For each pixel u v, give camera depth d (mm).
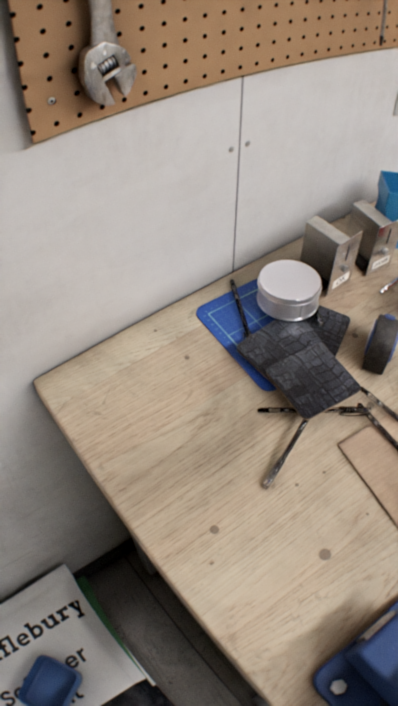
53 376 735
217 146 658
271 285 761
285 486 640
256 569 576
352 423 693
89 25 413
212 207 734
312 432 685
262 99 643
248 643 523
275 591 560
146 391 722
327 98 714
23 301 632
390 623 470
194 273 810
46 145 506
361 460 655
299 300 742
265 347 743
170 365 748
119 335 780
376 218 807
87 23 411
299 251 893
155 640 1305
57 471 940
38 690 951
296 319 769
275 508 622
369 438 674
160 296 797
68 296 677
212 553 588
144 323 794
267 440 678
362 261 865
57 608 1085
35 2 364
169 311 808
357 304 822
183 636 1314
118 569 1430
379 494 626
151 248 715
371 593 554
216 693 1214
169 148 613
